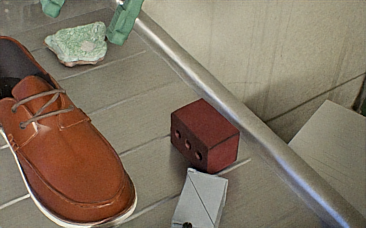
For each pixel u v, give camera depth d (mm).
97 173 558
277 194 607
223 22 1175
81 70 773
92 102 720
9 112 578
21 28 842
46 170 558
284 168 619
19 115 570
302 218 582
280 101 1504
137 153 650
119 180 555
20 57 687
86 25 817
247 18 1213
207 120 621
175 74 773
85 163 565
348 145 782
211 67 1243
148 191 605
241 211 587
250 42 1271
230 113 687
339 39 1488
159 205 590
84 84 749
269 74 1395
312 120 821
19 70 706
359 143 786
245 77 1342
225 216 581
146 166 634
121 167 569
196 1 1092
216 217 525
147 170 629
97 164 566
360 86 1728
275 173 631
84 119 600
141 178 619
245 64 1311
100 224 545
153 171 628
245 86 1365
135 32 854
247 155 653
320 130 805
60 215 555
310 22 1362
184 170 631
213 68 1250
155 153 651
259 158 649
